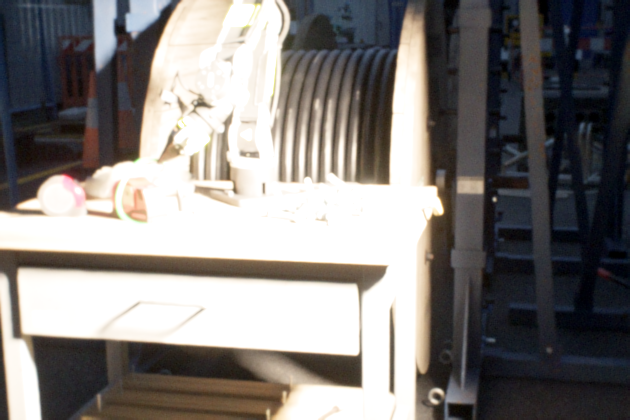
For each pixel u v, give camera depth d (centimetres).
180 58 248.2
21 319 180.4
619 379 276.2
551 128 1463.2
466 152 257.5
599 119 1359.9
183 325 171.5
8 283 178.9
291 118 249.9
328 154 245.1
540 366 280.6
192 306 166.1
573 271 399.3
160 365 280.9
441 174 274.1
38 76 1086.3
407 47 230.9
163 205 174.8
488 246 398.0
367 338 165.3
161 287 170.9
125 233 167.0
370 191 183.9
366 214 174.3
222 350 291.9
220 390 214.1
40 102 1034.2
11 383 183.3
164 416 200.1
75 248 169.8
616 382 276.6
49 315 177.1
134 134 751.3
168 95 171.2
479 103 254.1
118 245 167.8
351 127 245.3
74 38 1042.0
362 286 165.7
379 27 1843.8
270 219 176.5
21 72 1050.2
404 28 235.2
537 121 258.3
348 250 158.6
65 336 314.0
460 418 252.7
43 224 174.3
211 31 272.0
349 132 245.5
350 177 243.5
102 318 174.9
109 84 282.1
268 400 211.0
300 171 246.4
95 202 195.9
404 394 212.9
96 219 178.3
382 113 245.3
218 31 278.2
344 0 1496.6
